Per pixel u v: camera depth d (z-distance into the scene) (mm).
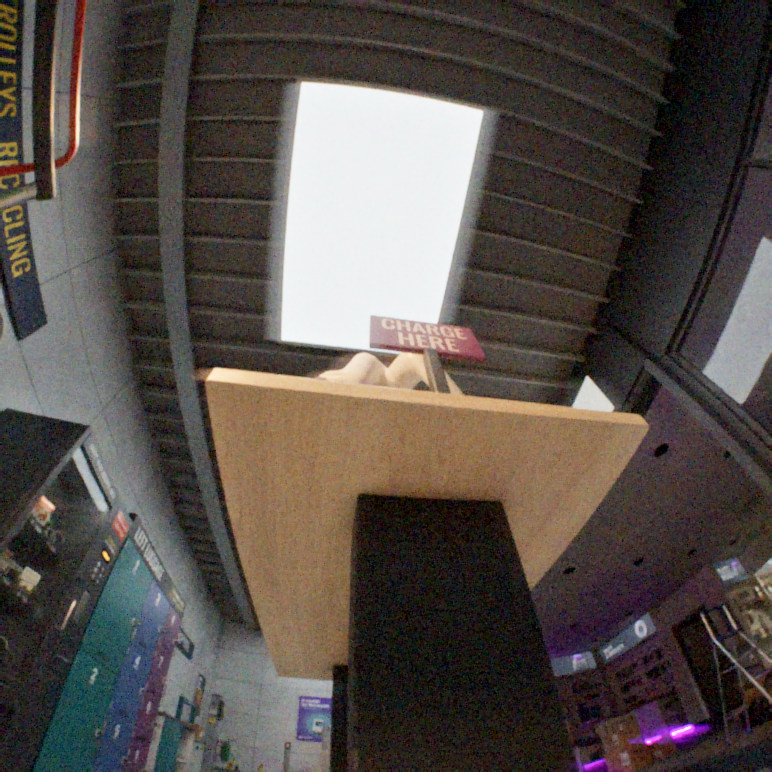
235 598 5244
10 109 992
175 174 2098
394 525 466
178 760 2186
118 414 2777
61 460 1310
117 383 2728
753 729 1595
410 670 306
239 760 3861
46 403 1838
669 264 2147
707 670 4462
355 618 350
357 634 333
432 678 301
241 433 441
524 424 454
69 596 1258
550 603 4791
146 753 1675
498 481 509
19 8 750
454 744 243
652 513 3699
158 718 2110
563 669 6484
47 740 859
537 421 453
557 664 6597
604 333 2704
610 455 499
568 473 512
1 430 1317
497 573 420
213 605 5451
